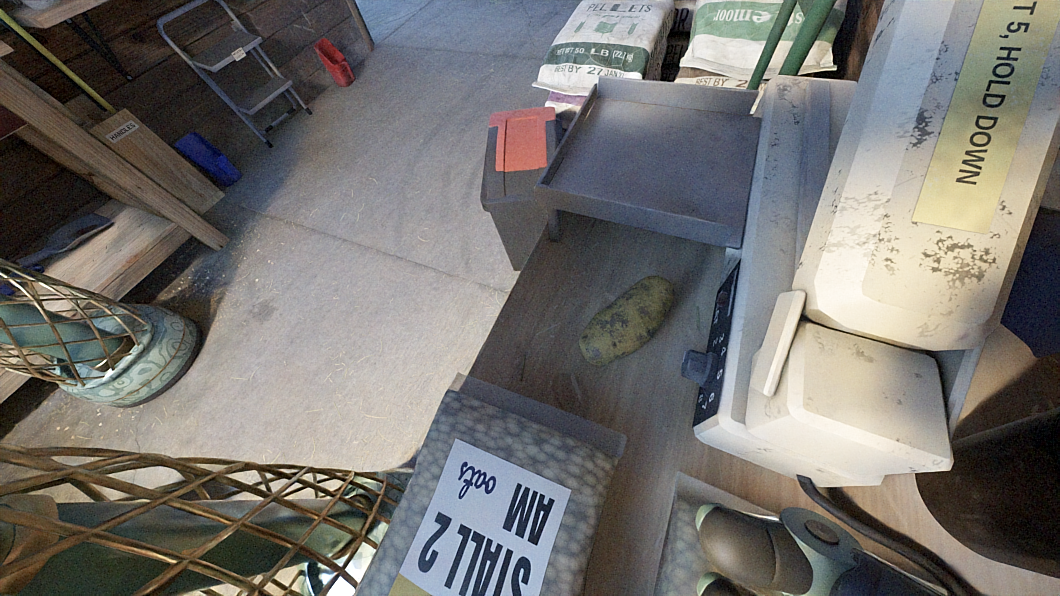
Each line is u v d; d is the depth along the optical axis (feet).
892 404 0.471
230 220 6.048
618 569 0.711
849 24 3.525
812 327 0.540
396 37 9.378
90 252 4.892
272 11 6.830
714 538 0.207
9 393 4.104
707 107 1.160
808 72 2.892
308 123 7.502
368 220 5.617
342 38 8.260
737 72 3.127
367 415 3.895
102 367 3.873
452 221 5.372
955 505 0.640
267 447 3.839
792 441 0.556
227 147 6.799
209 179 6.683
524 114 3.799
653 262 1.099
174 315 4.535
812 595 0.193
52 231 5.128
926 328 0.452
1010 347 0.843
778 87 1.151
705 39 3.171
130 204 5.577
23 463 1.029
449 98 7.344
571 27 4.006
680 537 0.655
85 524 1.182
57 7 4.131
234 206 6.248
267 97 6.685
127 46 5.273
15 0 4.263
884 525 0.697
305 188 6.277
